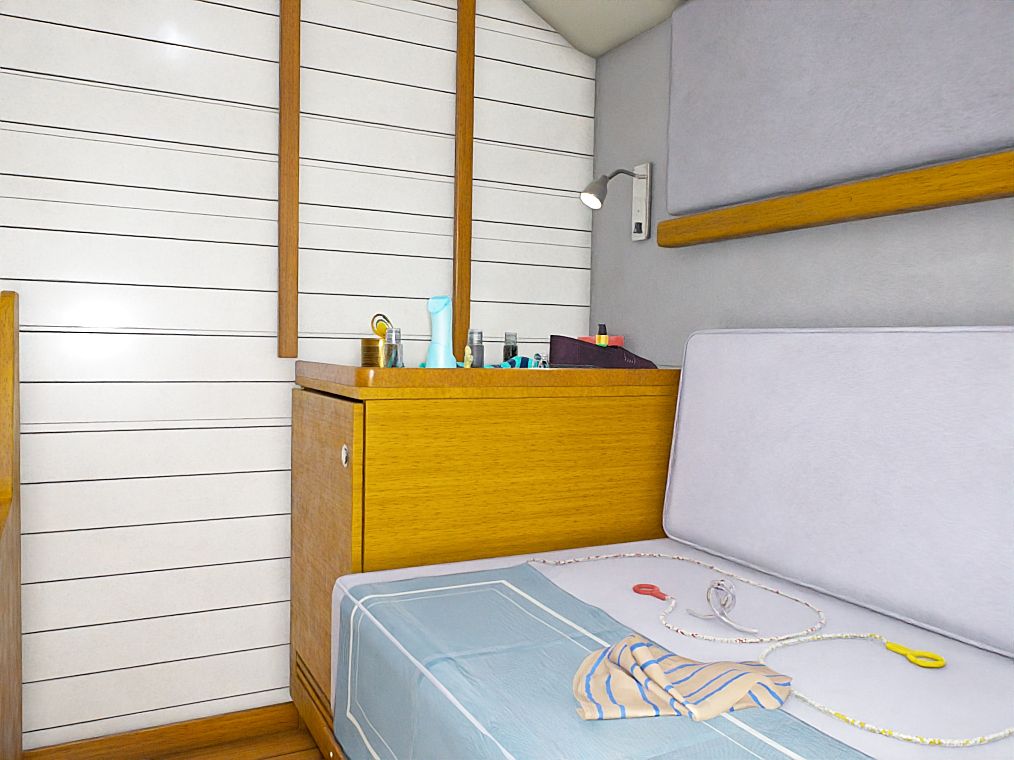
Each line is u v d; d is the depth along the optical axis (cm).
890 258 126.4
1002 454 100.0
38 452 149.3
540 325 196.8
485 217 188.6
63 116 148.5
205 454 162.8
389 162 177.3
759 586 124.4
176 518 160.9
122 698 158.0
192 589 163.0
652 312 180.1
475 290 188.3
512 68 189.8
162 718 161.6
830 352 125.1
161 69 155.5
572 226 199.5
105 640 156.1
